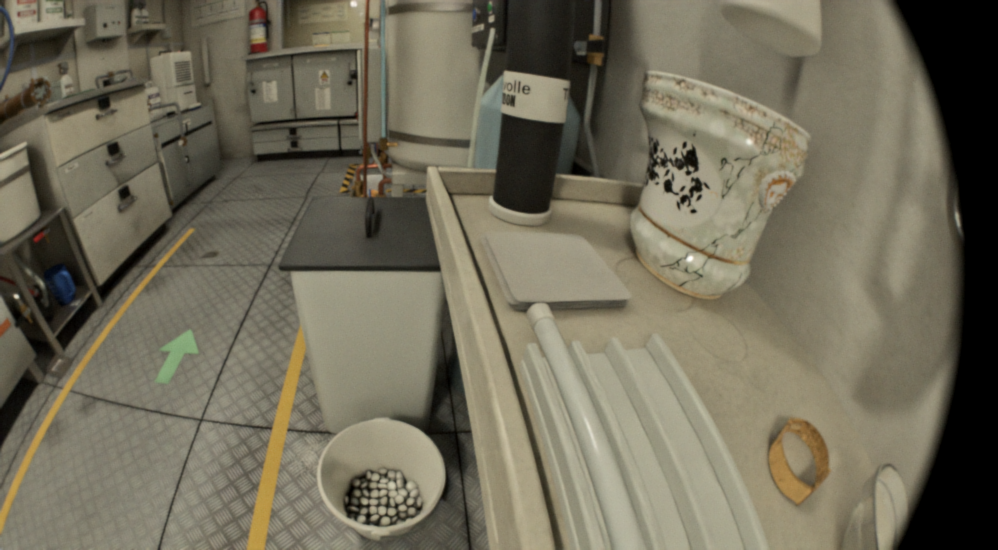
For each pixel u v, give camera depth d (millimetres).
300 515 654
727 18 143
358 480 694
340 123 2698
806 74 118
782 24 88
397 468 723
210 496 664
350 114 2731
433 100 746
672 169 211
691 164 190
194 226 1862
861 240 94
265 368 1021
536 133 284
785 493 78
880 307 70
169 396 898
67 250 1116
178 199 2036
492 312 227
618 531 90
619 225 346
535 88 262
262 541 590
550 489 126
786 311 191
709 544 71
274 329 1167
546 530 88
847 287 112
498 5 414
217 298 1304
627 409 147
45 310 949
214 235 1757
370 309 608
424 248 589
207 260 1545
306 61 2465
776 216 202
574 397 144
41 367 898
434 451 602
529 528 89
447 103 740
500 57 683
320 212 713
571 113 514
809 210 157
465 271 213
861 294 95
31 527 419
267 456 775
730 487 91
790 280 187
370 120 856
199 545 555
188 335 1122
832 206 126
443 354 1079
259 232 1771
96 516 535
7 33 629
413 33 679
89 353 998
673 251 225
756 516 69
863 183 83
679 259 221
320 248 590
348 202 755
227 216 1958
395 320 622
